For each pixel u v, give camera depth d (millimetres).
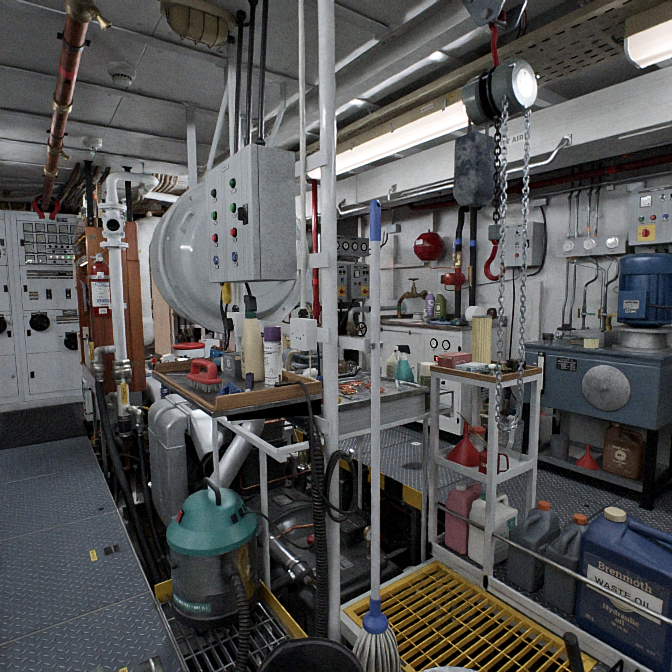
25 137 2426
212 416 1011
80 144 2571
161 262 1801
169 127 2339
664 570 1188
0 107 2019
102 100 1984
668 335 2472
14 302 4168
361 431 1638
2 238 4073
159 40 1496
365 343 1101
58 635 1417
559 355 2541
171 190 3808
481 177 1215
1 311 4115
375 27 1440
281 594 1956
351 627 1459
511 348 3313
